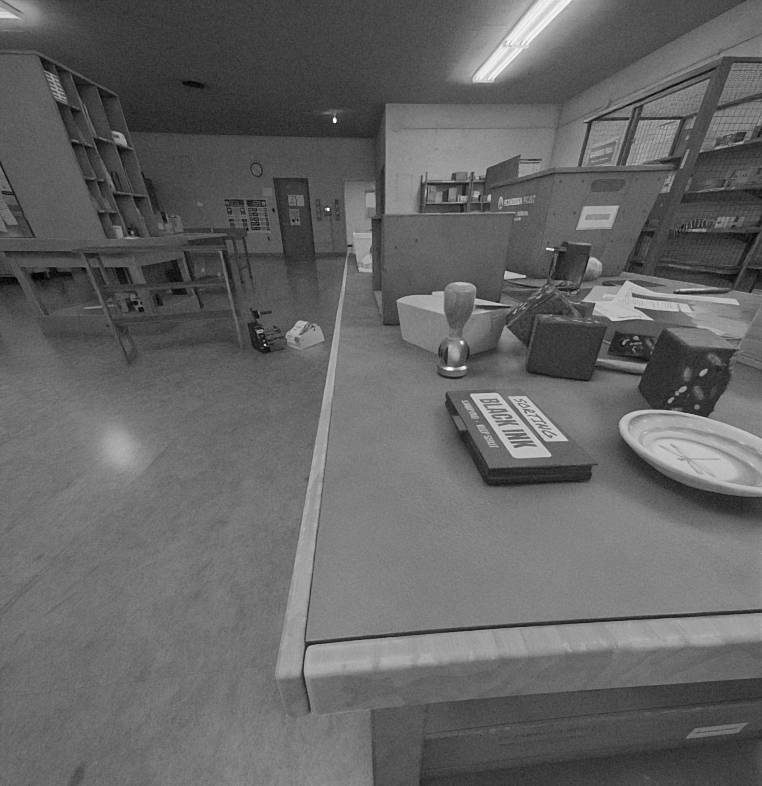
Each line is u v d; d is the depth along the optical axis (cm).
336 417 32.3
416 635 15.5
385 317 60.3
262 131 889.2
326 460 26.5
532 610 16.4
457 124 705.7
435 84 591.7
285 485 137.3
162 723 74.3
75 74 273.8
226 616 92.9
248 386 220.8
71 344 298.0
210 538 115.2
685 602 16.8
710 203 334.3
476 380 39.6
